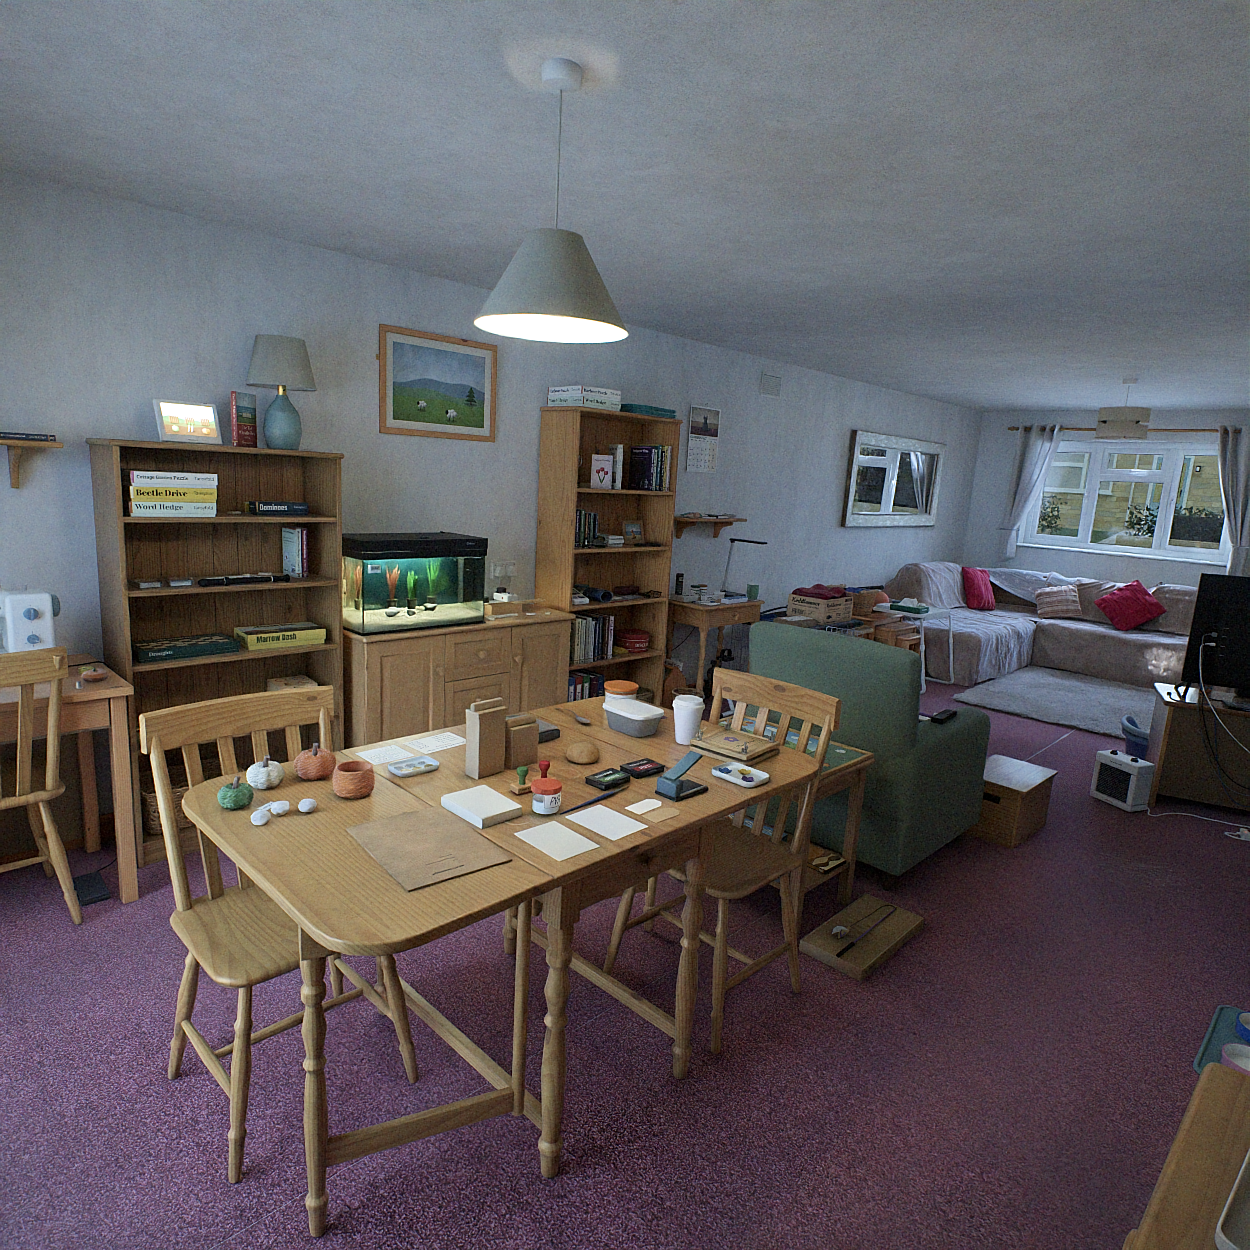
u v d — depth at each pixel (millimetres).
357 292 3401
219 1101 1871
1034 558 7957
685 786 1933
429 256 3296
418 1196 1659
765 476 5702
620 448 4266
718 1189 1717
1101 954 2694
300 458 3320
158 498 2730
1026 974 2556
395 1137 1593
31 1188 1627
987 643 6327
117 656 2805
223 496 3133
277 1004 2212
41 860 2588
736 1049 2143
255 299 3122
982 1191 1750
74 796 2939
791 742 2911
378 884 1422
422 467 3762
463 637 3597
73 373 2753
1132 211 2322
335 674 3322
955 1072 2105
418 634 3405
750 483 5591
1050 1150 1871
